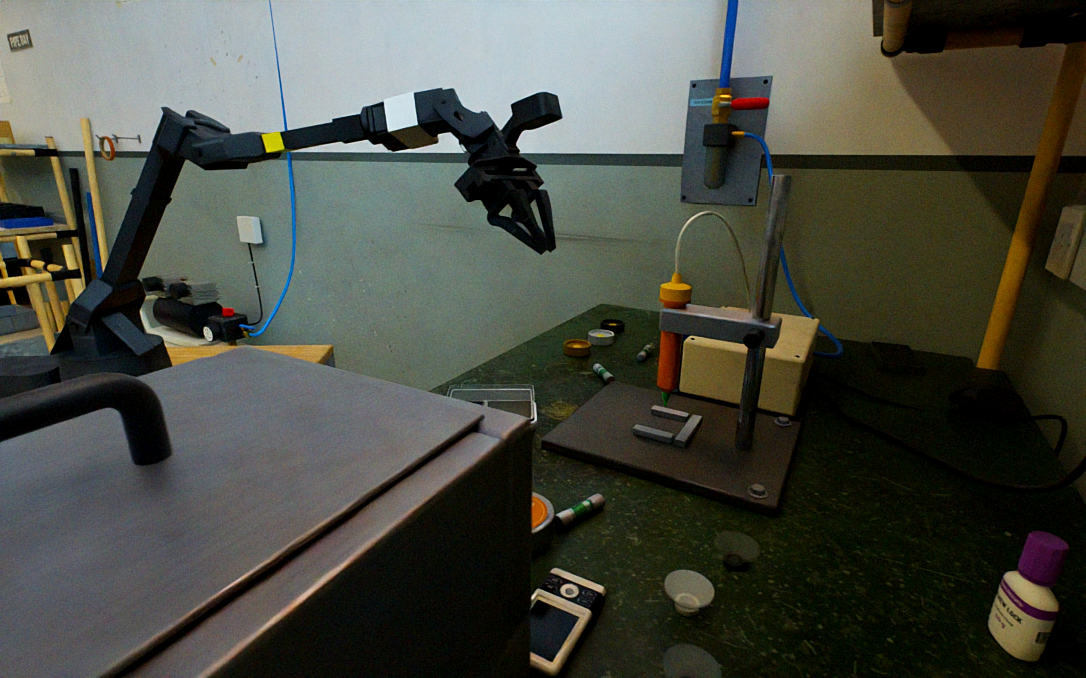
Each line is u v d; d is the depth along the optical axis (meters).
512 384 0.791
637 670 0.350
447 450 0.211
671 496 0.531
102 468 0.189
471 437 0.221
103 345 0.755
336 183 1.625
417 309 1.595
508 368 0.851
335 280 1.745
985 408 0.690
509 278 1.399
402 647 0.179
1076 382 0.705
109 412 0.230
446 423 0.224
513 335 1.442
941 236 0.924
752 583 0.423
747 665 0.354
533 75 1.219
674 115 1.090
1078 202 0.818
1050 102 0.815
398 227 1.546
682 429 0.622
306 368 0.280
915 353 0.939
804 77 0.963
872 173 0.950
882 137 0.929
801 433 0.658
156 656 0.123
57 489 0.177
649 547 0.461
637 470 0.561
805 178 1.003
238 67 1.708
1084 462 0.487
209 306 1.810
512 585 0.247
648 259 1.197
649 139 1.127
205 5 1.708
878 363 0.884
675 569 0.437
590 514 0.503
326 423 0.222
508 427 0.229
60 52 2.231
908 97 0.897
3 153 2.281
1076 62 0.736
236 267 2.005
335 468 0.190
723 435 0.626
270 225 1.838
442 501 0.186
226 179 1.893
